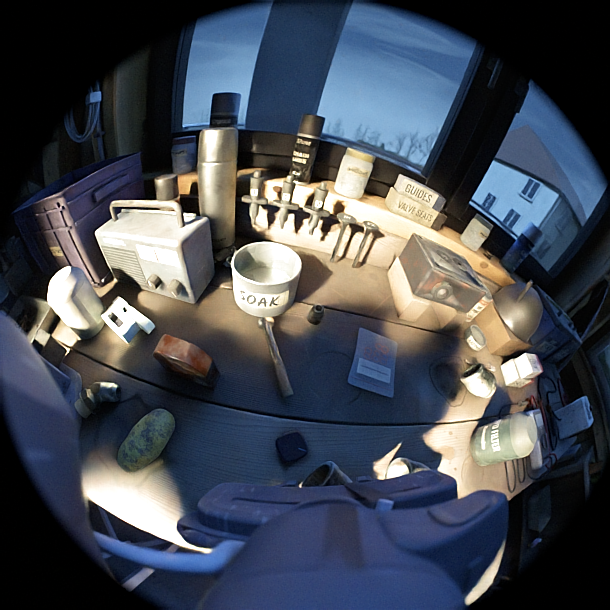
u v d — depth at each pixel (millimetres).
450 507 55
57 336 186
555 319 343
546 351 444
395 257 475
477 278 353
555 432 292
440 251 365
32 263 213
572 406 278
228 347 286
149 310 283
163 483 153
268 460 209
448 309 407
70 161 225
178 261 238
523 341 382
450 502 58
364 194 464
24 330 136
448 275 318
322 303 381
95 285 260
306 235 450
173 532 118
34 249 152
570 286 476
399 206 408
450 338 414
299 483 199
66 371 158
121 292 285
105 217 229
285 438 223
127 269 261
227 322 310
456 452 253
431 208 401
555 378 475
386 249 460
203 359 207
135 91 158
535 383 412
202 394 236
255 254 344
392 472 217
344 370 308
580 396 647
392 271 467
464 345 414
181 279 266
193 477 171
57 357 139
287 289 301
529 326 350
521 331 369
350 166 352
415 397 305
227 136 221
